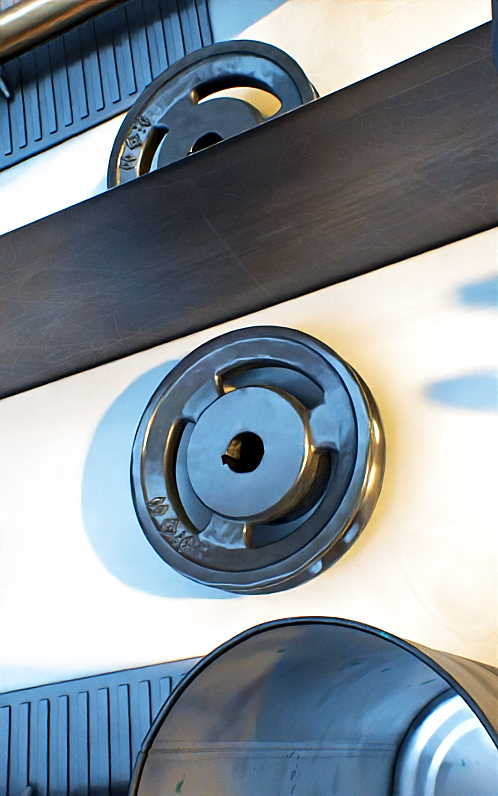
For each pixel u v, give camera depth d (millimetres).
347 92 373
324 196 434
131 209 425
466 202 453
